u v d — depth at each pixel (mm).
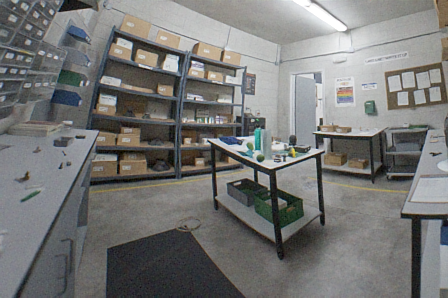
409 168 2253
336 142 3160
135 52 1685
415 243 415
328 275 565
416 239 423
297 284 475
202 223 827
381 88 3191
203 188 1421
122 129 1090
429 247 635
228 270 467
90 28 1030
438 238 697
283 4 2861
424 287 357
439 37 3024
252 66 3815
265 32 3915
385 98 3087
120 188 735
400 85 3041
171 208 847
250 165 1097
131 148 1074
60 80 469
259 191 1321
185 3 2516
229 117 2793
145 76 1754
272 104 4020
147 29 1722
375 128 2857
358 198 1698
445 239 639
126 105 1326
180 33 2468
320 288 461
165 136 1739
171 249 448
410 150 2230
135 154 1116
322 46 4151
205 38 2920
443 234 664
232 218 1034
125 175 876
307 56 4252
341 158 2611
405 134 2685
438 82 2755
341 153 2807
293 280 501
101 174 672
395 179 2155
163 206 822
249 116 3008
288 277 519
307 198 1690
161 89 1842
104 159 772
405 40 3309
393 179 2165
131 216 528
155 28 2055
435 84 2767
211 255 538
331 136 2690
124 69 1478
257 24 3502
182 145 1750
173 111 2007
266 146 1194
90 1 577
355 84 3452
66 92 530
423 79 2892
